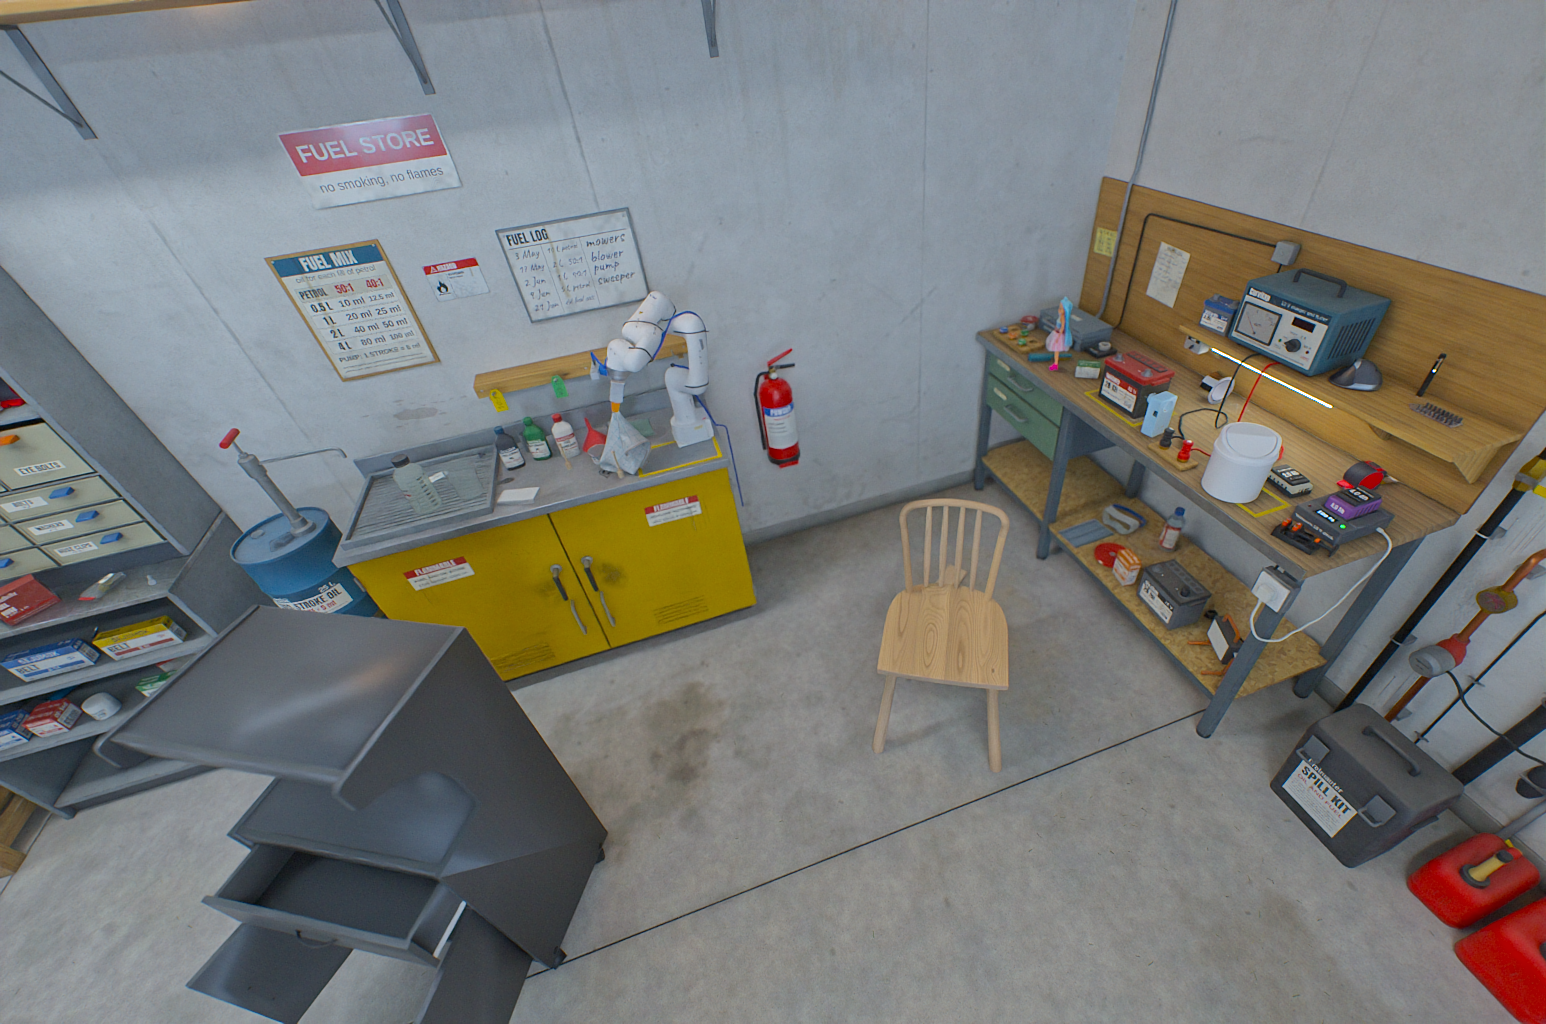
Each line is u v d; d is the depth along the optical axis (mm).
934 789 2163
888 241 2499
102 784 2365
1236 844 1946
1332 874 1860
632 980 1813
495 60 1806
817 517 3245
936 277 2660
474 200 1987
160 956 1974
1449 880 1693
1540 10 1346
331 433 2264
